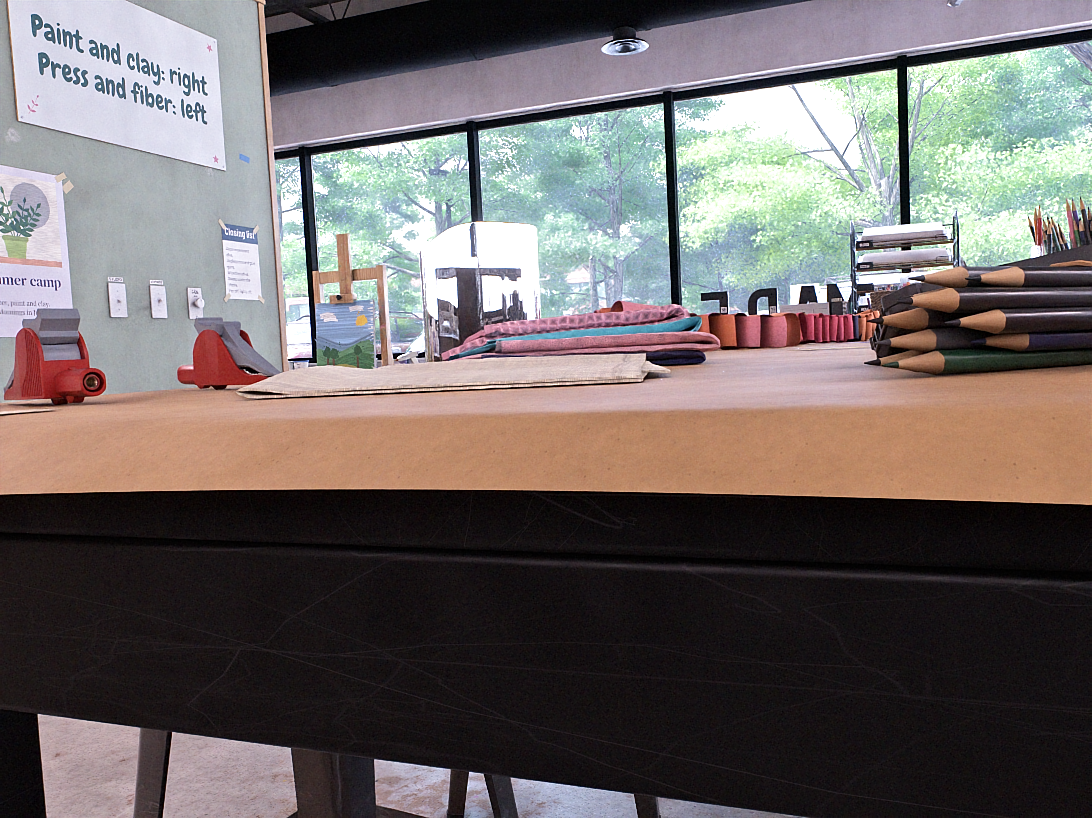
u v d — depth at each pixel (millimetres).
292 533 221
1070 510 161
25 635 261
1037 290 272
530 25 6014
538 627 203
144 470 211
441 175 32099
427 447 192
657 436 176
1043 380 222
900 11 6107
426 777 1978
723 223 27865
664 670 193
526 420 191
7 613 263
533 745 206
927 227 5799
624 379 324
